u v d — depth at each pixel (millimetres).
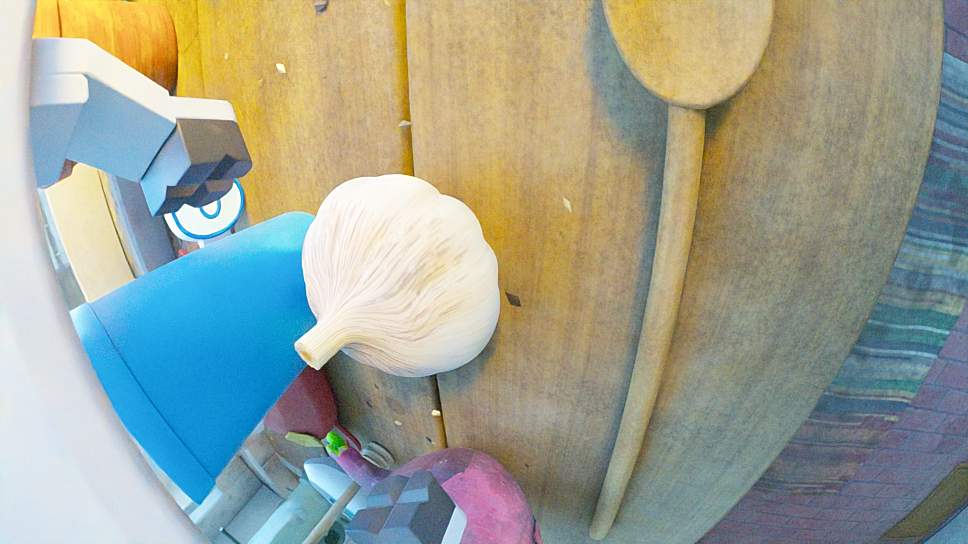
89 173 190
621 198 92
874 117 54
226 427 87
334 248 85
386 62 98
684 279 89
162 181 50
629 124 83
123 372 60
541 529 198
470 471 142
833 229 71
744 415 106
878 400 769
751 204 78
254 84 123
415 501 68
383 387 182
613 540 176
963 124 378
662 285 88
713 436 115
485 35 85
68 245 182
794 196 73
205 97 142
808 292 80
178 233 132
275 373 106
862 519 973
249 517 386
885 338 699
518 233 109
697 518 140
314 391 187
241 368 93
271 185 145
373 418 205
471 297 88
